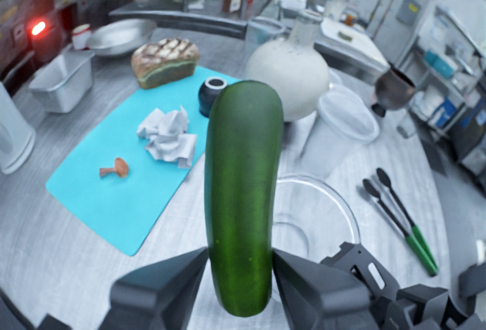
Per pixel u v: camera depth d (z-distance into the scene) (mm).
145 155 361
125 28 571
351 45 850
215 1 922
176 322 82
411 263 339
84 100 416
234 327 244
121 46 462
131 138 376
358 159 468
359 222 373
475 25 907
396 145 542
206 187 116
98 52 457
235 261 108
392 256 343
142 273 74
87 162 328
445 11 1032
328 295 62
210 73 538
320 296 62
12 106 228
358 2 2722
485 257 1398
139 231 288
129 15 731
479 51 1065
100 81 462
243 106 100
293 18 755
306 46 330
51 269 217
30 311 155
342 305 59
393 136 565
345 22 1191
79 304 206
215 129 106
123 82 471
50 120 364
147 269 79
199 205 336
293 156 430
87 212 282
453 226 1548
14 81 1221
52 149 327
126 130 384
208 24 761
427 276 325
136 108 421
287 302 96
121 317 53
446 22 1259
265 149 106
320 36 841
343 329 53
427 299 84
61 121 369
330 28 956
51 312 177
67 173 307
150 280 69
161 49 408
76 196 290
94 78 467
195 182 357
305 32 308
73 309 198
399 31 2863
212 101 395
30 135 304
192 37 671
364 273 150
